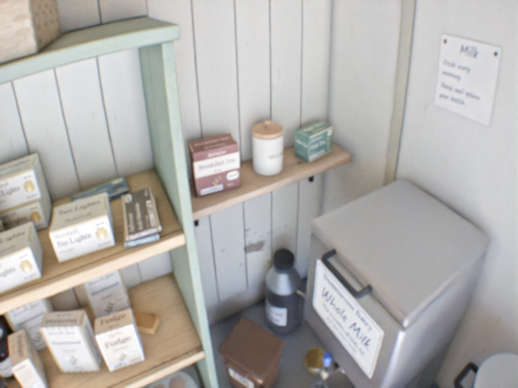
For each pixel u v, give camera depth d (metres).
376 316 0.585
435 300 0.570
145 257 0.635
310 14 0.979
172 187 0.679
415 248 0.643
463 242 0.646
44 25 0.477
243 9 0.867
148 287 0.999
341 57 1.030
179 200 0.633
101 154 0.808
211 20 0.834
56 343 0.697
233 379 1.030
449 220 0.710
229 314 1.297
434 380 0.918
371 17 0.872
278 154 0.953
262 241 1.224
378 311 0.577
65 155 0.757
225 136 0.913
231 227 1.126
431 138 0.787
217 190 0.902
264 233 1.218
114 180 0.825
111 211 0.733
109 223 0.618
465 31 0.628
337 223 0.723
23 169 0.622
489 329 0.711
